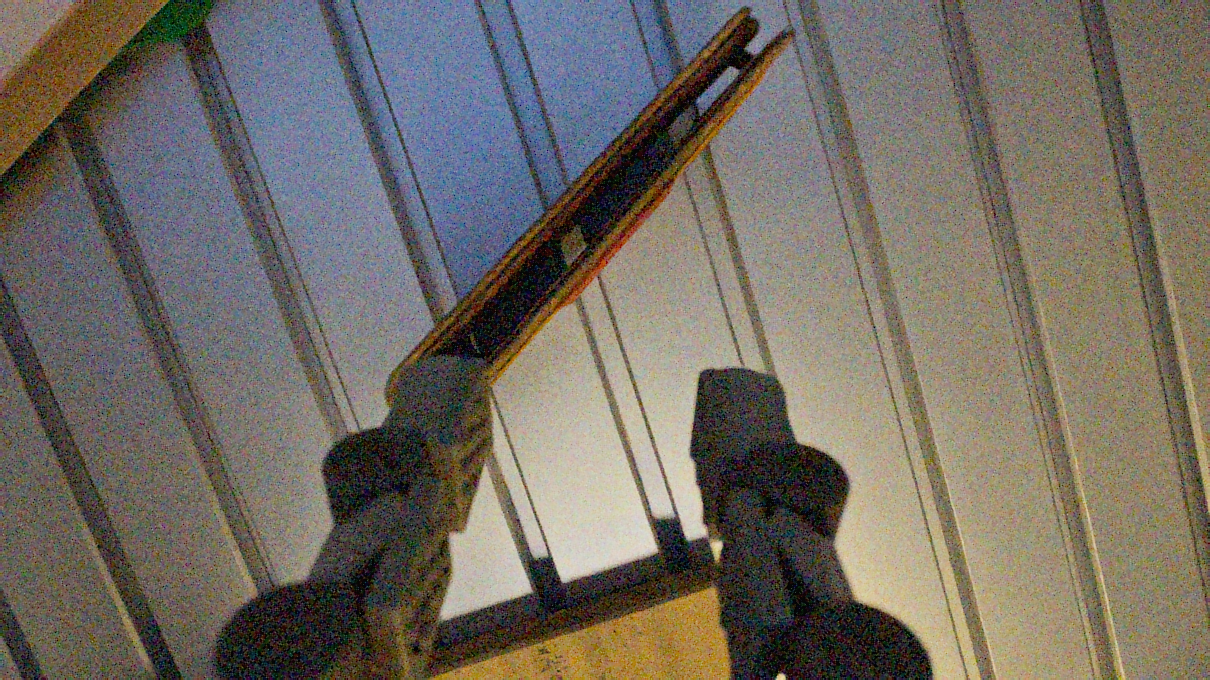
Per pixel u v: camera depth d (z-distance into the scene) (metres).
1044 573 0.249
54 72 0.199
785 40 0.135
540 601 0.245
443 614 0.243
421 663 0.077
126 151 0.219
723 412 0.100
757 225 0.228
